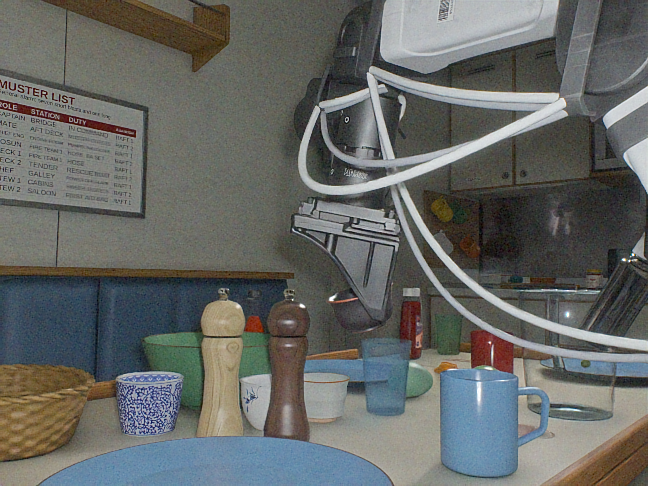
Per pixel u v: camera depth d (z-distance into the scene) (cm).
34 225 148.9
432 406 91.8
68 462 61.9
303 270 223.6
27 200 147.0
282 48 218.2
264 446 56.1
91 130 160.1
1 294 135.8
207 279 182.5
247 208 203.0
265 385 73.9
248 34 205.6
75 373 76.9
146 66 174.5
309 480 49.3
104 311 155.4
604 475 60.5
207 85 191.4
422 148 291.1
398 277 272.0
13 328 137.3
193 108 187.0
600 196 292.3
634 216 281.6
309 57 229.4
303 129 61.6
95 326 154.6
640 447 71.1
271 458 54.0
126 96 169.3
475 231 328.6
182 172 183.1
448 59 50.0
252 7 207.4
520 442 62.1
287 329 68.7
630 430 68.9
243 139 202.5
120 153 166.5
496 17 42.6
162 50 178.9
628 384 115.2
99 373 154.7
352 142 54.8
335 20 242.2
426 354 156.2
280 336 69.6
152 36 172.7
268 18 213.2
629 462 66.6
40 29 151.4
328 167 229.3
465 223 320.0
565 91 34.8
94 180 160.4
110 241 164.3
